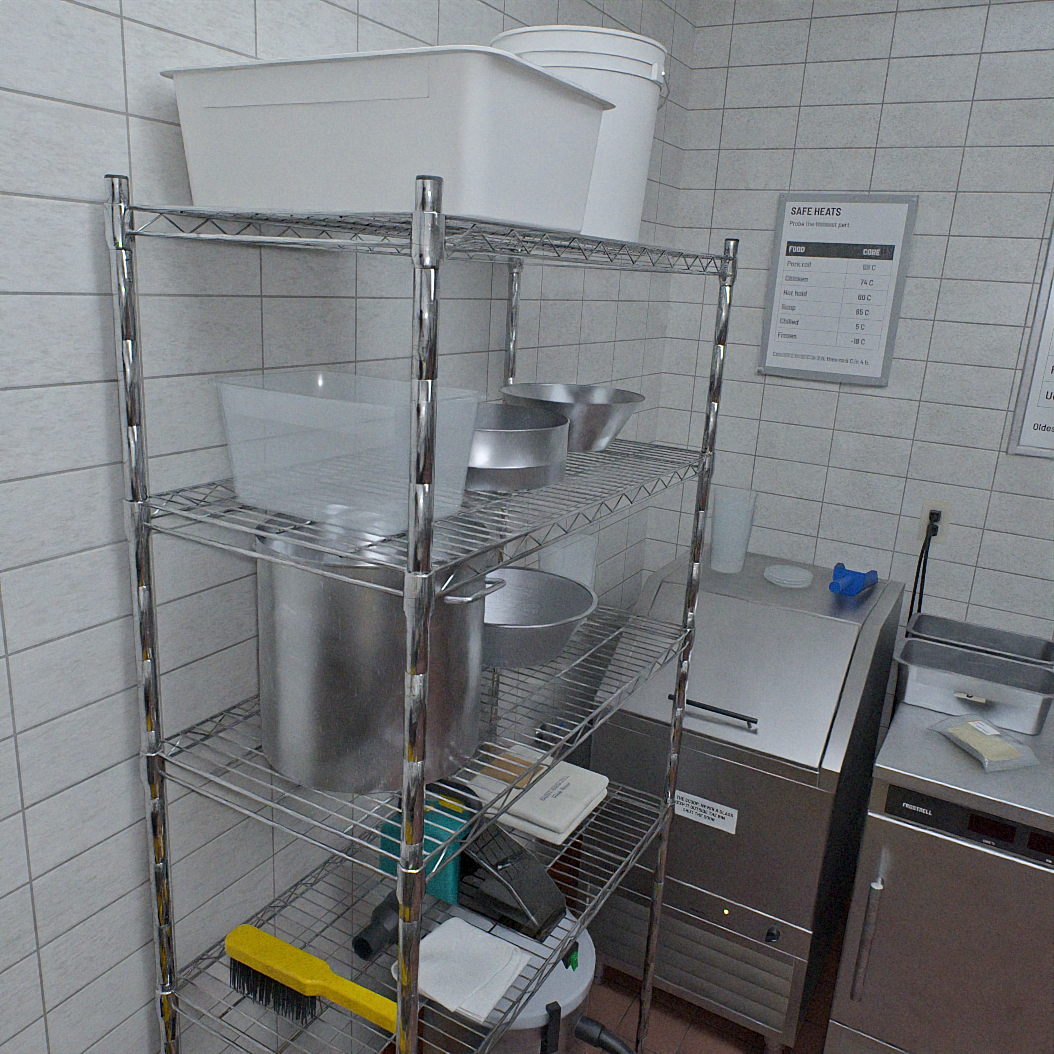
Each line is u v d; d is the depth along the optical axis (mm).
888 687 2486
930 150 2170
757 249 2416
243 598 1334
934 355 2258
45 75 947
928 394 2283
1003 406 2206
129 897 1250
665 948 2169
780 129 2326
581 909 2255
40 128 953
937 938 1726
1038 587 2251
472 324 1724
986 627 2175
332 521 1302
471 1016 1271
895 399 2324
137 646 1143
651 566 2767
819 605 2136
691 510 2664
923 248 2221
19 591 1028
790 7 2255
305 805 1551
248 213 985
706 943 2095
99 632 1130
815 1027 2241
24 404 993
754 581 2281
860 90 2217
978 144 2119
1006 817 1621
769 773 1927
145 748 1182
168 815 1285
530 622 1645
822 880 1929
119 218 1001
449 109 867
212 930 1407
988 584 2306
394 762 1114
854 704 1926
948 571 2347
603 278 2176
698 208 2471
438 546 1318
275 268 1271
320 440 1416
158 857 1227
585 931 1859
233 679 1347
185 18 1077
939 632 2228
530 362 1944
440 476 1258
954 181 2158
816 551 2506
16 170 939
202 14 1096
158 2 1043
